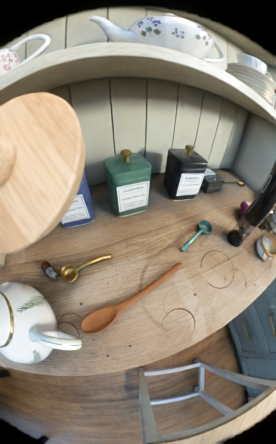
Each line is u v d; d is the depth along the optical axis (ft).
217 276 0.813
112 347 0.594
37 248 0.952
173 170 1.041
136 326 0.667
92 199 1.142
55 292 0.767
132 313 0.711
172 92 0.761
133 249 0.950
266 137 0.875
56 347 0.346
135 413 1.393
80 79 0.473
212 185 1.227
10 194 0.179
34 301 0.496
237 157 1.502
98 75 0.459
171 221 1.087
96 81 0.580
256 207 0.638
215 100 0.818
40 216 0.200
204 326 0.636
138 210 1.117
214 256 0.900
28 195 0.189
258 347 1.384
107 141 1.048
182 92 0.762
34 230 0.201
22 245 0.199
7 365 0.372
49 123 0.170
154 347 0.591
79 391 1.782
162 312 0.709
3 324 0.304
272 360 0.843
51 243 0.980
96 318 0.670
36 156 0.179
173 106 0.883
